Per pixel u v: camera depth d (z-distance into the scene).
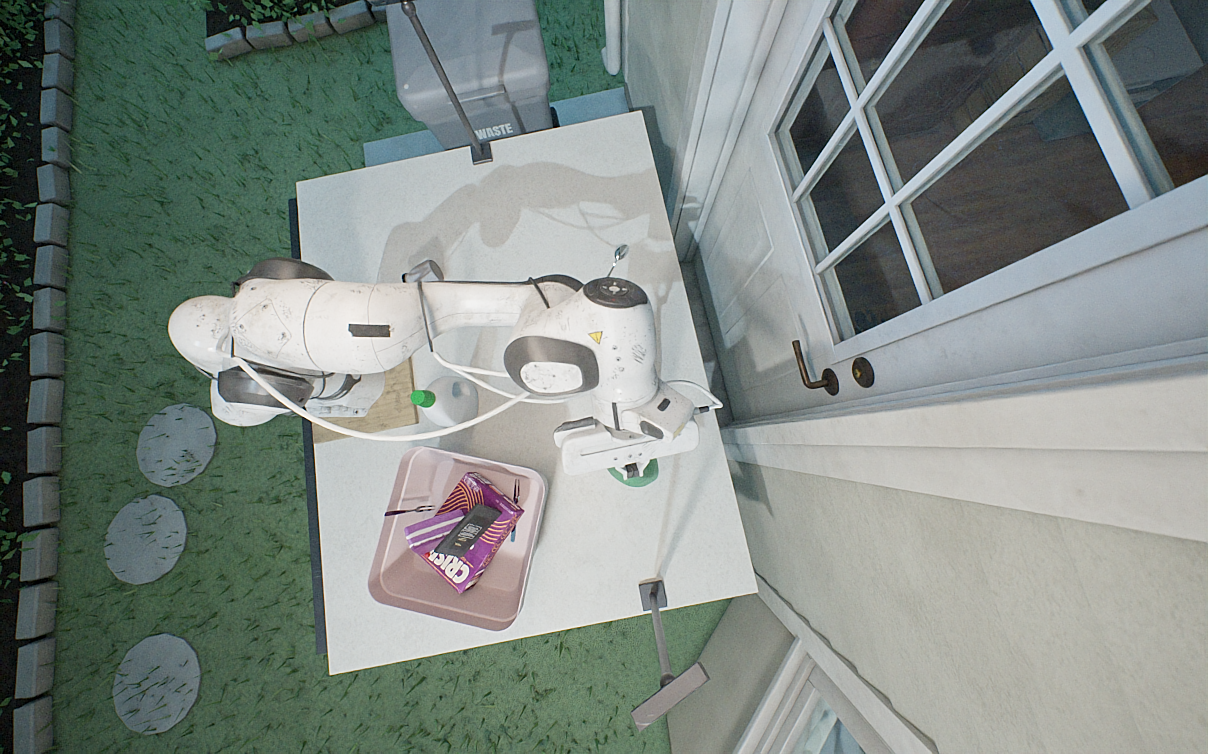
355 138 2.286
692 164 1.333
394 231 1.247
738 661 1.472
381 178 1.280
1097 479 0.347
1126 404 0.305
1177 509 0.300
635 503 1.080
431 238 1.237
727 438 1.503
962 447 0.480
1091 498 0.355
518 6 1.320
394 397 1.140
